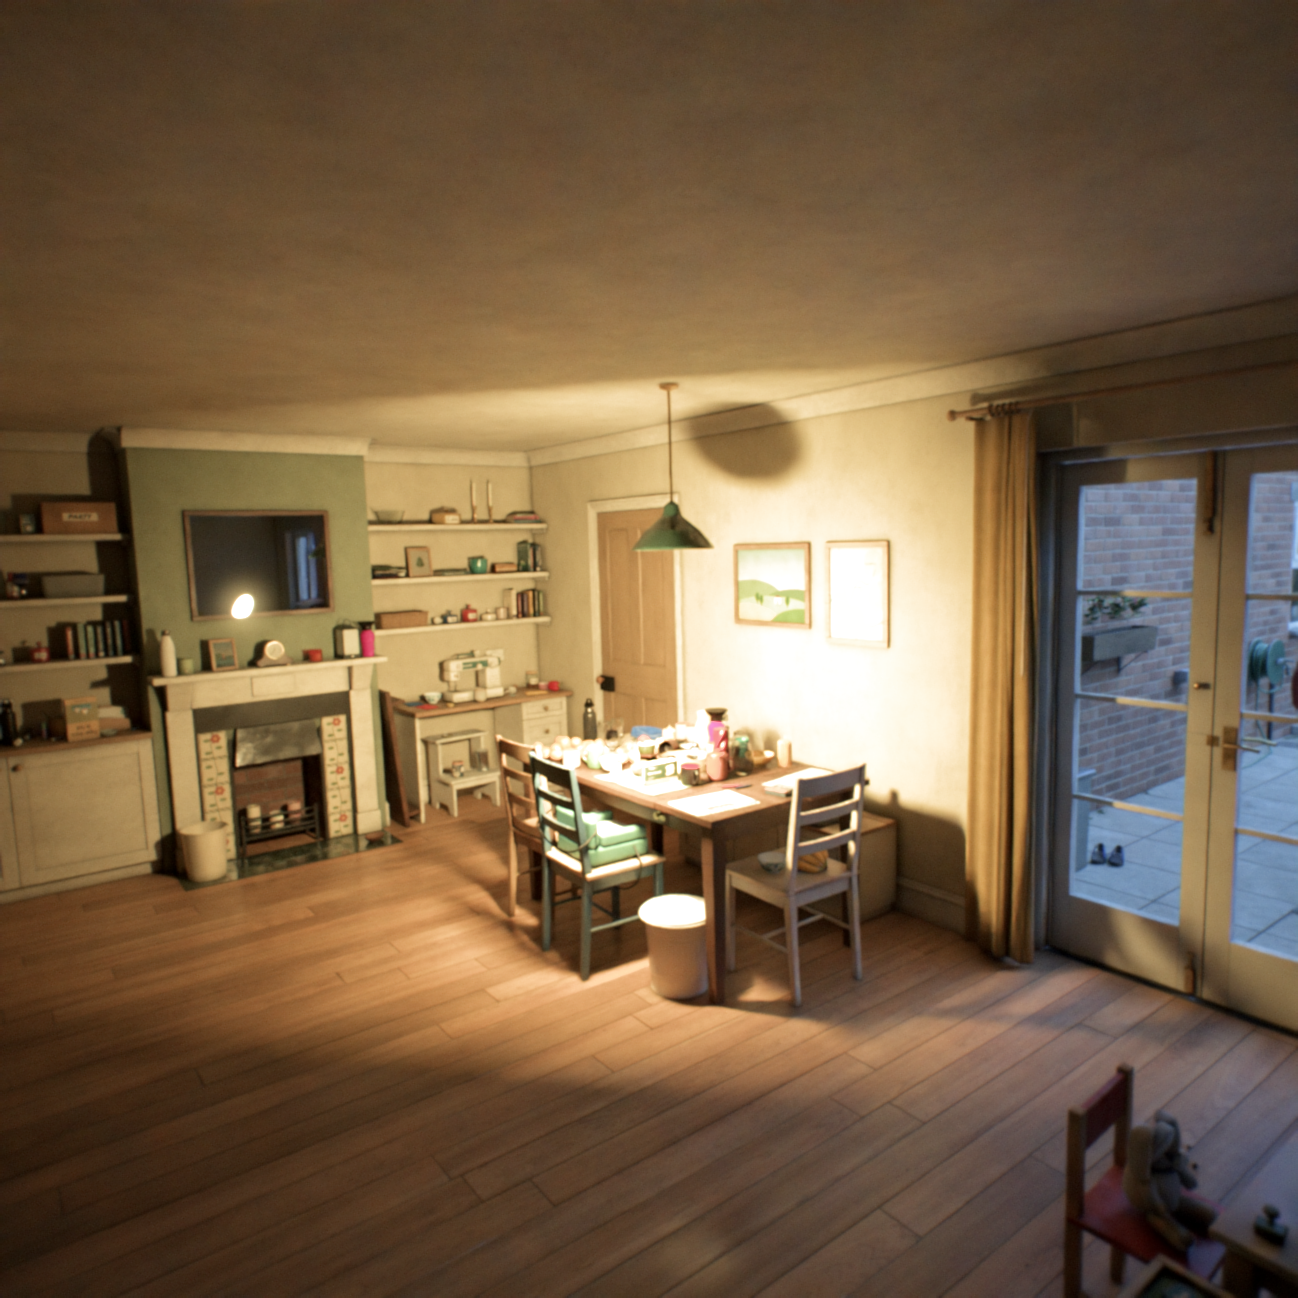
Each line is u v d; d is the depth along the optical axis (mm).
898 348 3406
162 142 1547
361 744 5710
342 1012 3525
